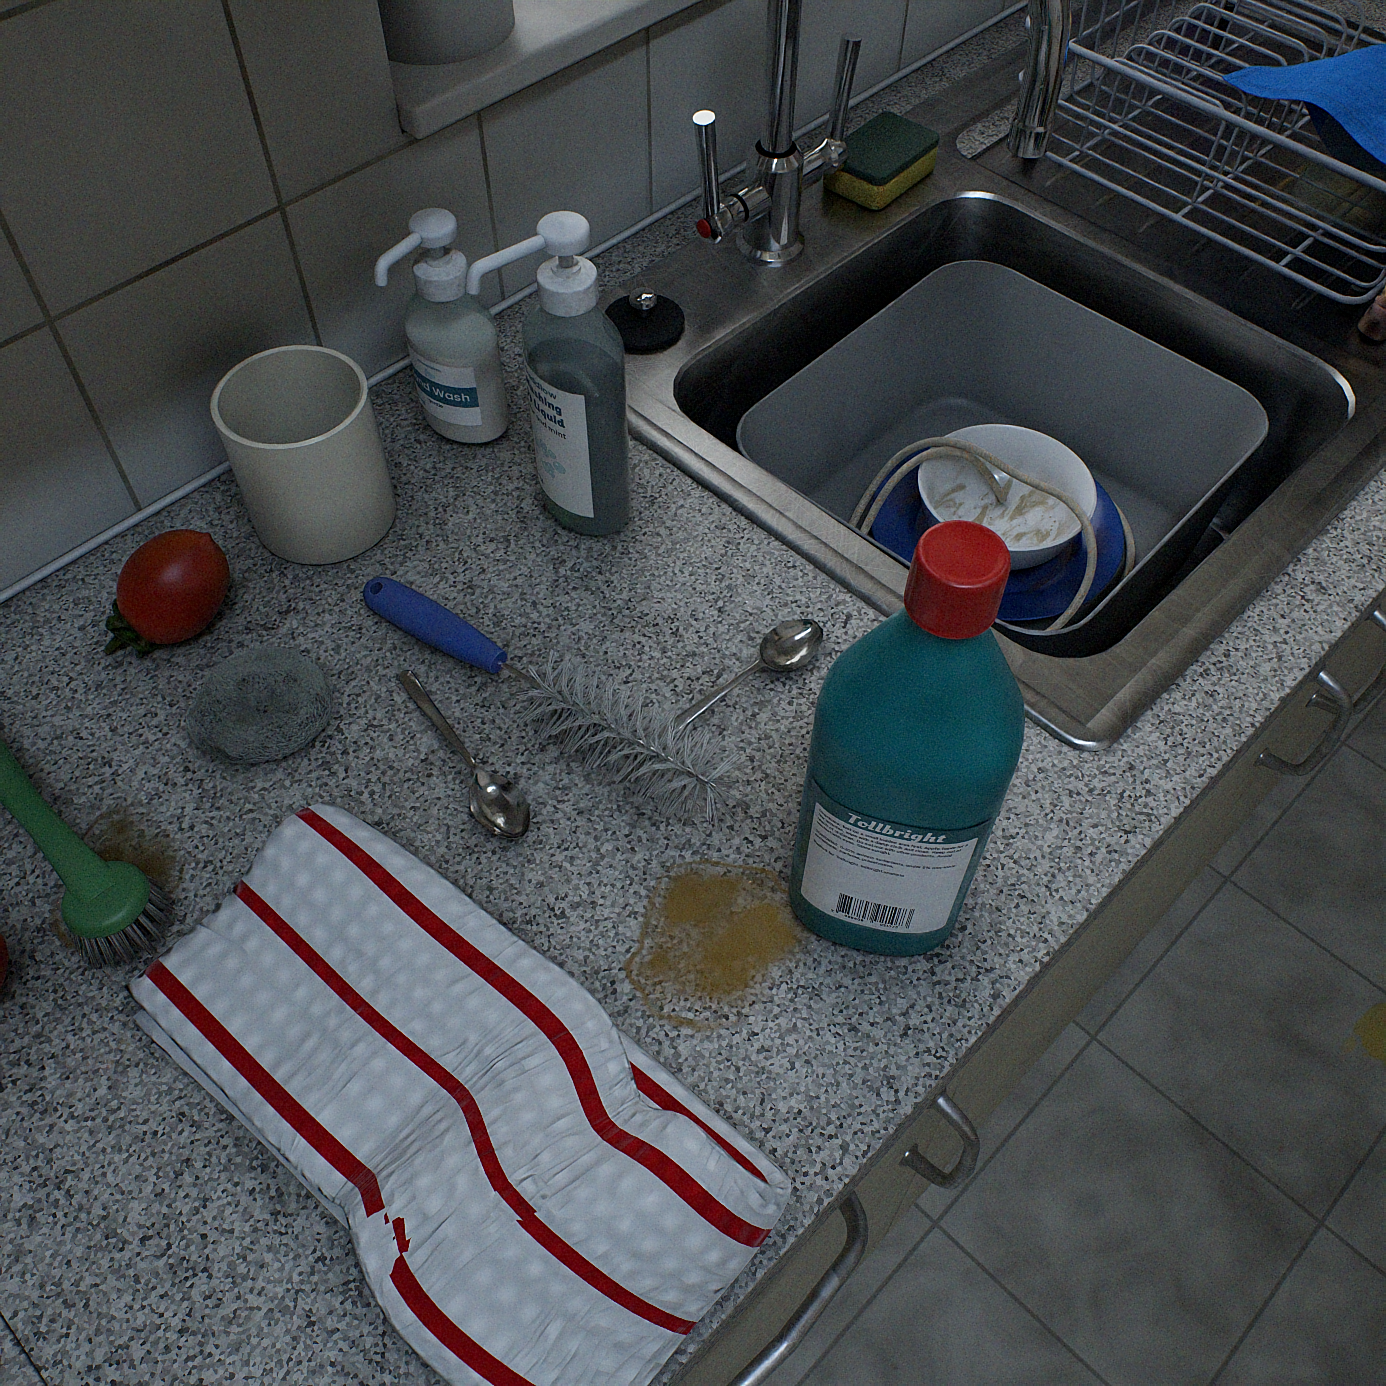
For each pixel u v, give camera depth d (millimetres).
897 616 514
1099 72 1127
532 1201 546
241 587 809
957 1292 1422
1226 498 1054
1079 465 1021
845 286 1024
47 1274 576
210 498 853
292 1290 573
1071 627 833
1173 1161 1506
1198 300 980
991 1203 1477
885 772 535
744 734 747
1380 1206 1478
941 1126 1046
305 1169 585
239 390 786
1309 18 1190
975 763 526
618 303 957
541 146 908
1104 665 775
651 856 700
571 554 827
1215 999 1622
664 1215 537
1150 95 1155
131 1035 640
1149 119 1132
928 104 1129
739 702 760
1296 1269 1438
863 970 663
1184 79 1123
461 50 822
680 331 945
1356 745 1847
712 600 806
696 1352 565
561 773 731
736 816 715
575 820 713
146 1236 585
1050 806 721
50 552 810
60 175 679
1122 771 734
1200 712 759
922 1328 1400
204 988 641
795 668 768
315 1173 585
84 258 715
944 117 1120
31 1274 576
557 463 790
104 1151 607
